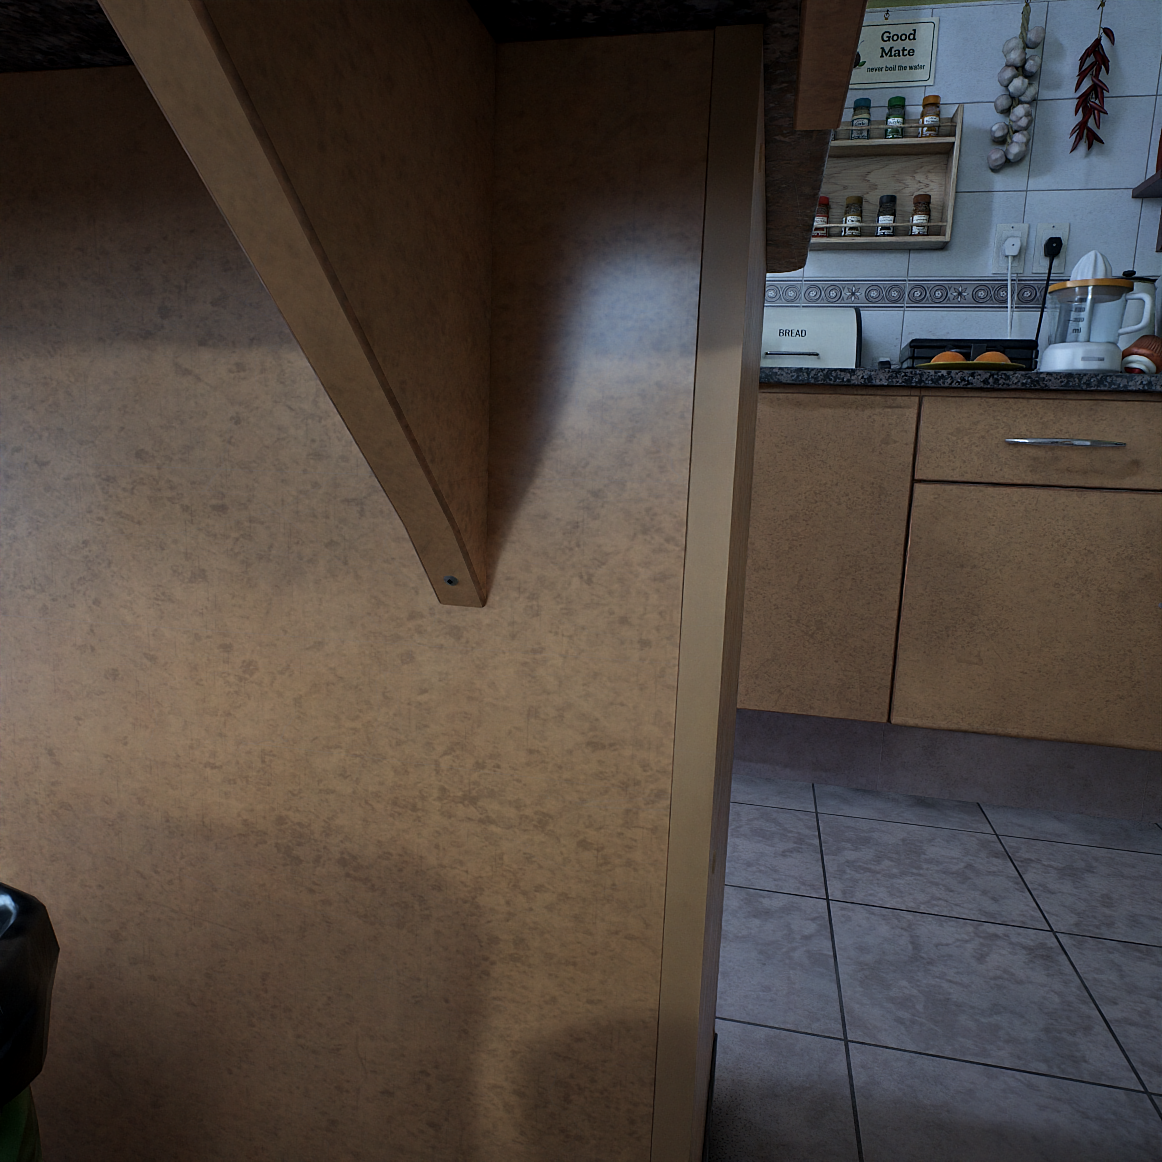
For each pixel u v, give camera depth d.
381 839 0.418
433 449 0.313
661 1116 0.406
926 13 1.991
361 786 0.416
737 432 0.363
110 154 0.394
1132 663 1.578
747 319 0.385
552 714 0.389
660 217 0.346
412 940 0.423
